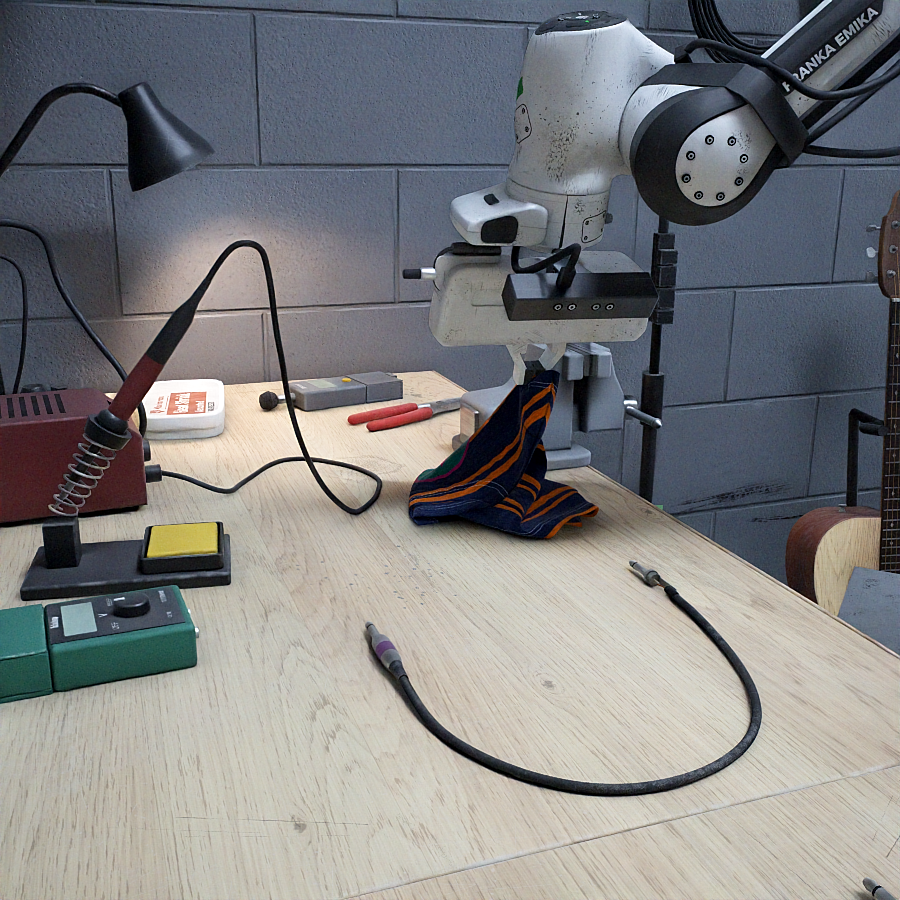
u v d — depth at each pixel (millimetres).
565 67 784
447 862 508
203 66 1382
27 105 1323
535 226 843
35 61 1313
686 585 830
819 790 566
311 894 485
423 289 1574
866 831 533
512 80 1533
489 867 504
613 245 1664
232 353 1500
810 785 573
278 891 487
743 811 548
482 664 701
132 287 1428
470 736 616
